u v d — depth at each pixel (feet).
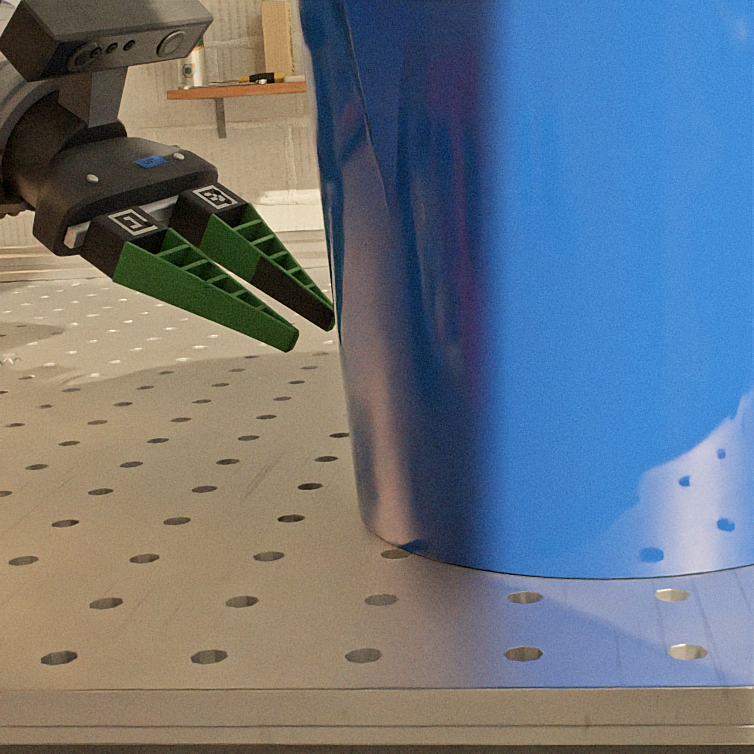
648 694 1.309
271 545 1.813
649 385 1.544
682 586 1.570
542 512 1.605
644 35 1.449
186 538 1.866
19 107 2.226
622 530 1.589
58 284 5.014
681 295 1.521
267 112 9.056
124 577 1.720
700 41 1.456
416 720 1.343
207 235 2.293
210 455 2.319
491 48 1.487
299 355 3.229
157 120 9.160
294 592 1.629
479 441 1.618
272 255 2.261
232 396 2.800
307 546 1.799
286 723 1.361
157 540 1.864
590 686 1.319
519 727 1.335
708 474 1.578
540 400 1.570
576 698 1.319
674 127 1.474
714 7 1.450
